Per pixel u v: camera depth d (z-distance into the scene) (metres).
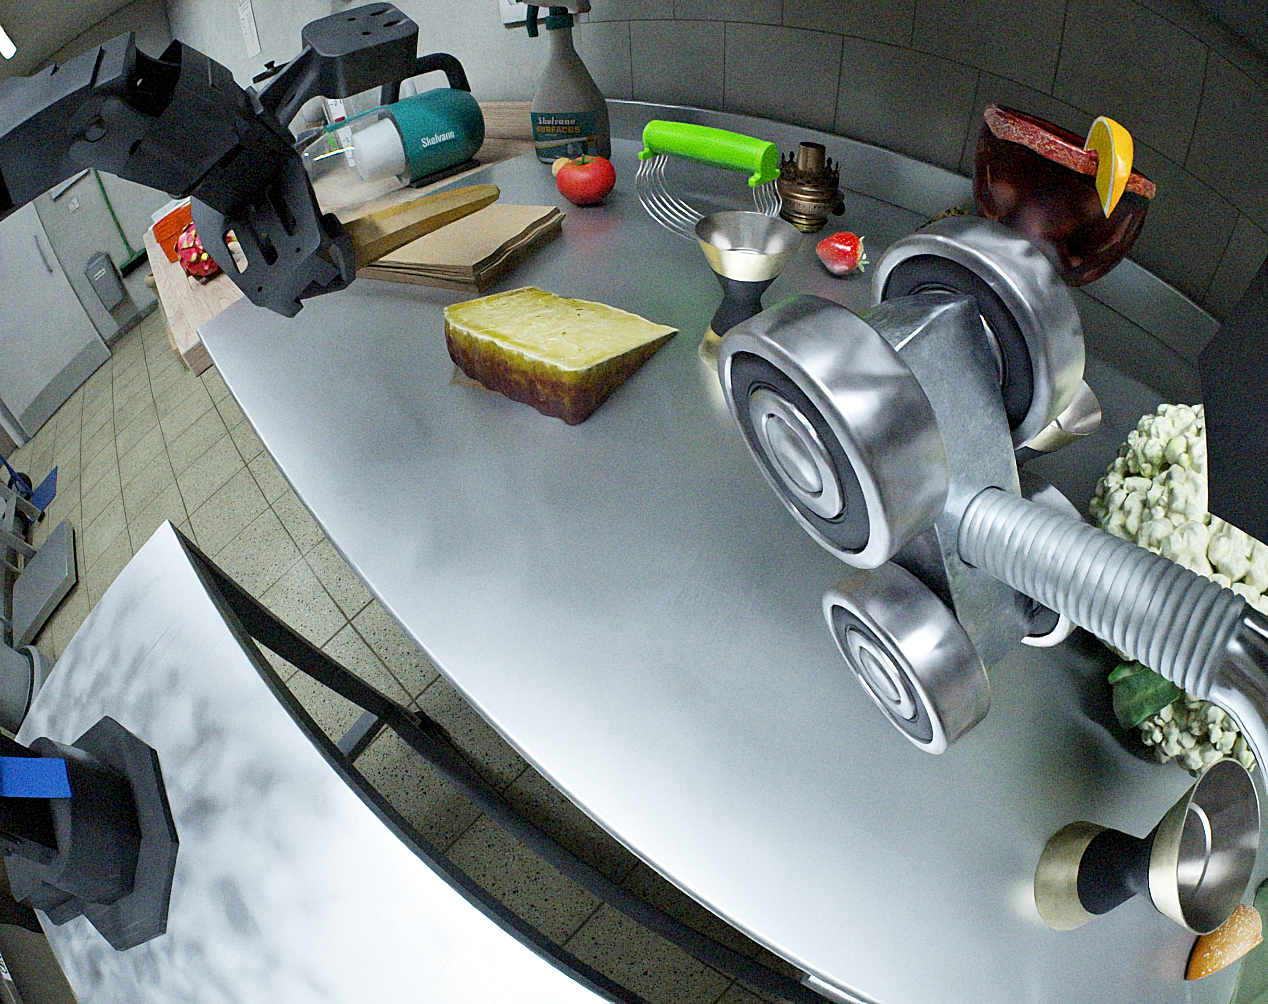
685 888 0.143
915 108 0.390
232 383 0.326
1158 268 0.308
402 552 0.227
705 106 0.541
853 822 0.152
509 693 0.187
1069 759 0.151
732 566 0.217
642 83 0.563
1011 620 0.061
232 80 0.118
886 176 0.454
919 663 0.054
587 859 0.856
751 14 0.411
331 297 0.390
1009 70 0.293
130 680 0.301
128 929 0.159
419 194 0.601
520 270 0.383
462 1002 0.193
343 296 0.388
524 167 0.569
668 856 0.150
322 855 0.241
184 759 0.267
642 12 0.476
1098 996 0.081
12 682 0.698
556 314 0.311
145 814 0.226
